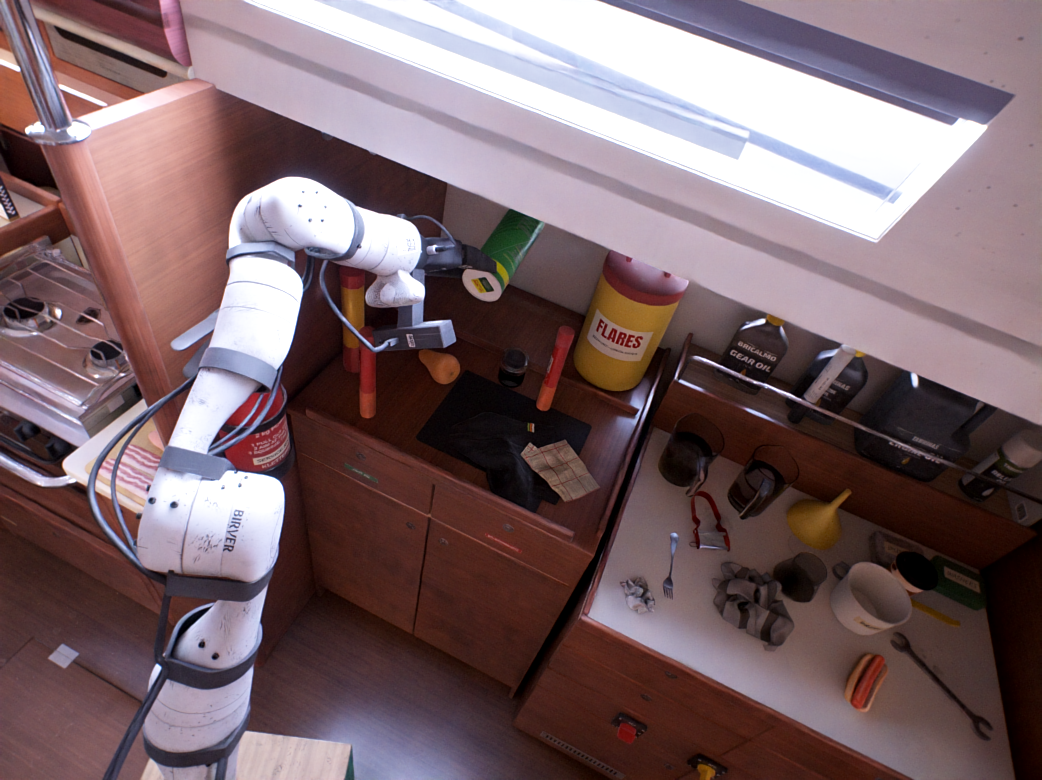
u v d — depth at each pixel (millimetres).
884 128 944
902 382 1284
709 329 1519
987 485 1304
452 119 663
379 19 741
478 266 823
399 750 1661
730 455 1467
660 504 1347
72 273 1502
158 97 708
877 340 638
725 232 626
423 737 1693
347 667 1781
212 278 895
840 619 1221
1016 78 406
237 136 826
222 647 540
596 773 1711
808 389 1348
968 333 597
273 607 1648
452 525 1286
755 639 1166
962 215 511
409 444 1223
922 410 1234
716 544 1302
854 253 590
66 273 1561
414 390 1326
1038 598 1234
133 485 1135
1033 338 577
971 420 1268
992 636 1308
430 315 1508
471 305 1565
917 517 1361
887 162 840
